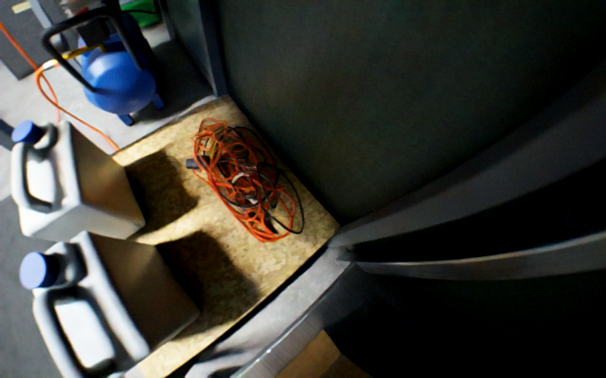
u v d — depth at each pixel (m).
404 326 0.343
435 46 0.154
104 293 0.140
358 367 0.206
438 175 0.216
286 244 0.429
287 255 0.415
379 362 0.290
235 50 0.449
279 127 0.478
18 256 0.248
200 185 0.450
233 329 0.395
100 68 0.402
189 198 0.425
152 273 0.249
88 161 0.251
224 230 0.410
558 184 0.121
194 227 0.393
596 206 0.079
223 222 0.419
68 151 0.210
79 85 0.634
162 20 1.019
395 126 0.229
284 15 0.266
